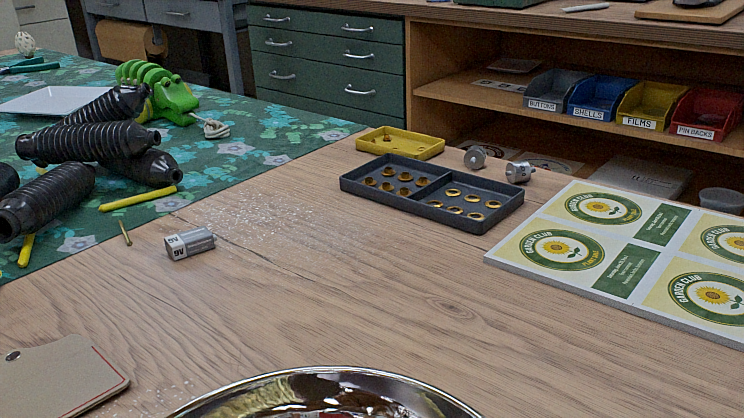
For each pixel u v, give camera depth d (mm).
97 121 786
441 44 2138
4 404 442
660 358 468
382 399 407
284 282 580
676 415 417
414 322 519
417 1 1955
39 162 818
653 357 470
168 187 759
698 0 1511
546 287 557
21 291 583
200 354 492
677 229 627
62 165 731
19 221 624
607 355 473
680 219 646
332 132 944
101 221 705
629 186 1844
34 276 606
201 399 388
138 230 684
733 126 1624
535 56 2384
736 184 1931
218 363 481
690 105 1714
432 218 676
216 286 578
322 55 2270
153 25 2954
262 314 537
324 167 825
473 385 450
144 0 2837
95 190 783
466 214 683
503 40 2446
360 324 519
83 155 745
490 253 599
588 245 606
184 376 470
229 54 2584
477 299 545
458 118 2354
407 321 520
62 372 469
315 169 820
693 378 448
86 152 740
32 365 479
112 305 557
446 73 2209
